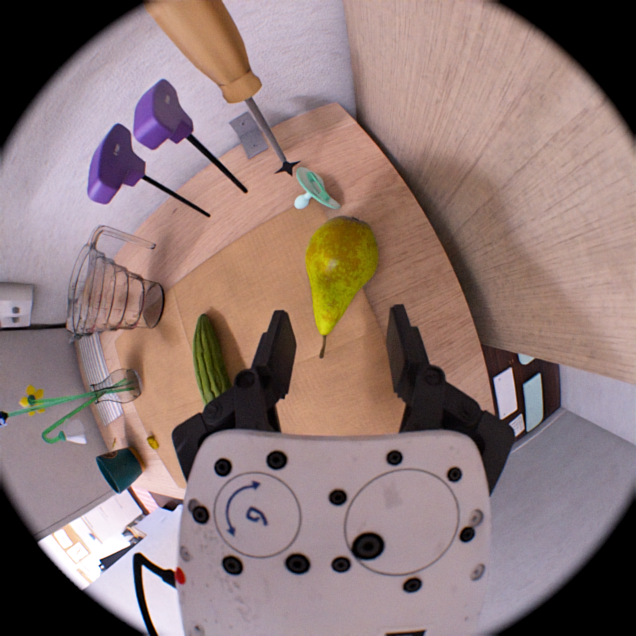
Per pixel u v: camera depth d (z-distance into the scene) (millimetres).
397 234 188
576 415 602
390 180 187
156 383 243
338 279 146
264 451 56
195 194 232
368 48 91
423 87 90
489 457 52
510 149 67
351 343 194
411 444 53
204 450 57
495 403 900
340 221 140
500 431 58
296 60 124
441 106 92
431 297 183
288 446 58
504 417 869
